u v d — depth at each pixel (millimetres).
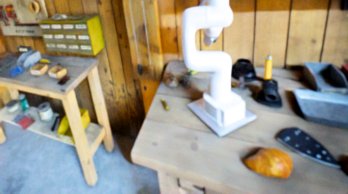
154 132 839
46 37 1643
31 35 1924
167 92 1066
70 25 1475
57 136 1620
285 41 1052
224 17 689
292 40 1037
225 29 1163
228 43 1183
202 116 858
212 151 721
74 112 1293
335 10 923
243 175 631
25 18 1875
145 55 1279
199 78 1138
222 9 697
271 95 870
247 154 690
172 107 957
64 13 1688
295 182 591
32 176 1646
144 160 747
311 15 968
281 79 1016
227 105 797
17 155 1867
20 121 1827
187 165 689
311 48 1013
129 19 1239
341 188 560
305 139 698
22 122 1810
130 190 1424
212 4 726
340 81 887
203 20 714
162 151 753
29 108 2027
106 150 1747
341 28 936
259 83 1015
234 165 664
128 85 1650
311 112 801
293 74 1037
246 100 922
